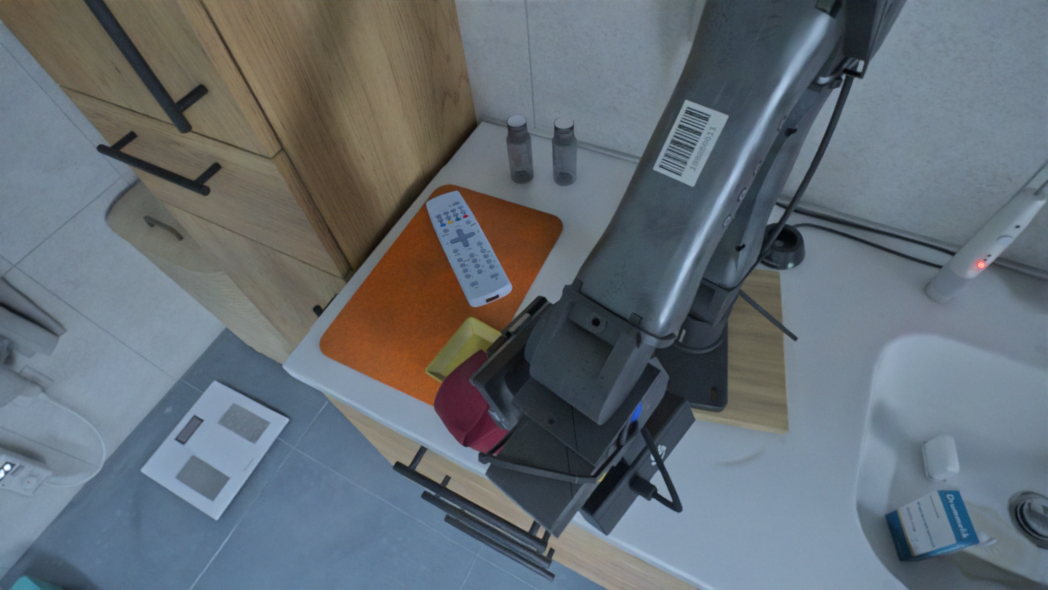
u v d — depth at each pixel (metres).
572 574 1.227
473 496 0.794
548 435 0.343
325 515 1.349
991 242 0.515
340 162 0.625
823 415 0.539
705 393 0.539
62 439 1.346
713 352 0.564
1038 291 0.599
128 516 1.385
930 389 0.622
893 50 0.513
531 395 0.343
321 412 1.516
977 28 0.467
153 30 0.451
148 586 1.281
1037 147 0.515
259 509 1.371
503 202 0.747
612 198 0.738
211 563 1.302
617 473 0.404
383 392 0.595
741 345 0.577
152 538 1.347
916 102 0.539
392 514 1.338
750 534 0.481
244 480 1.394
